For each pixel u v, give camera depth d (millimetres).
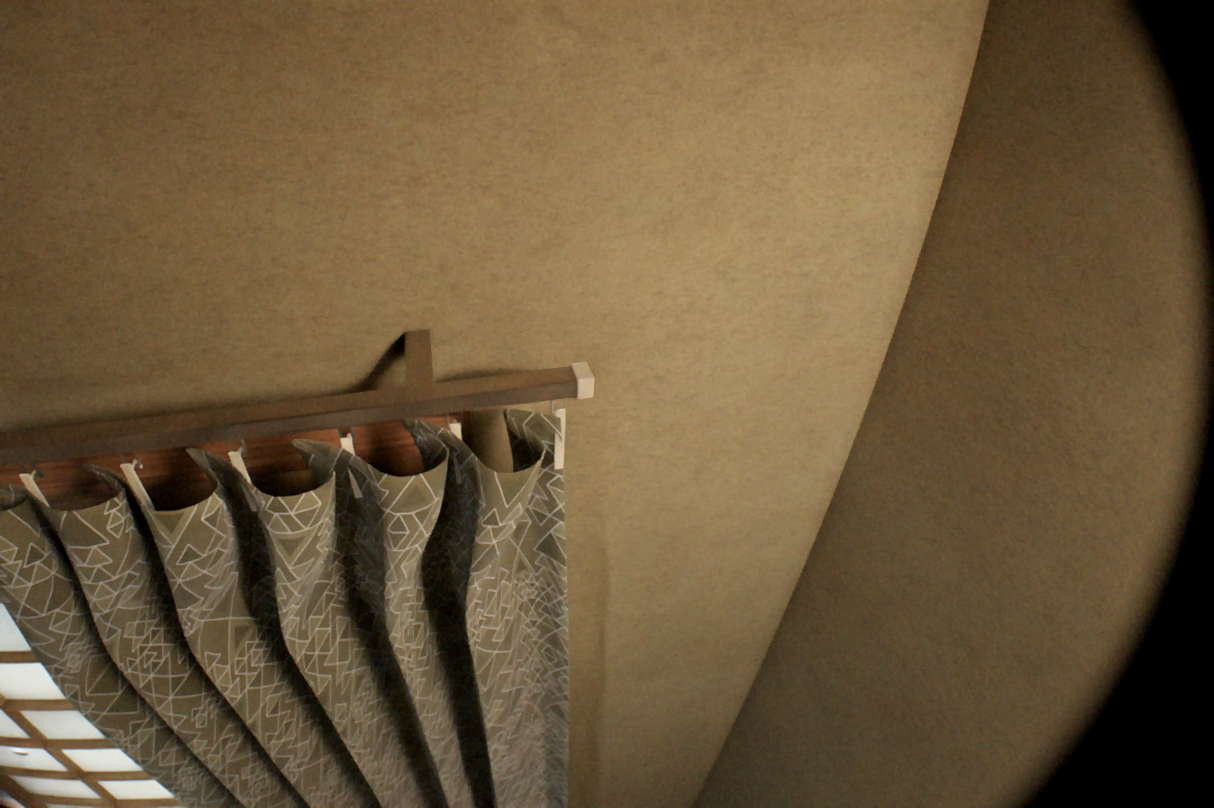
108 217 445
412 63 428
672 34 446
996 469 522
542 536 618
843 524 770
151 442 445
